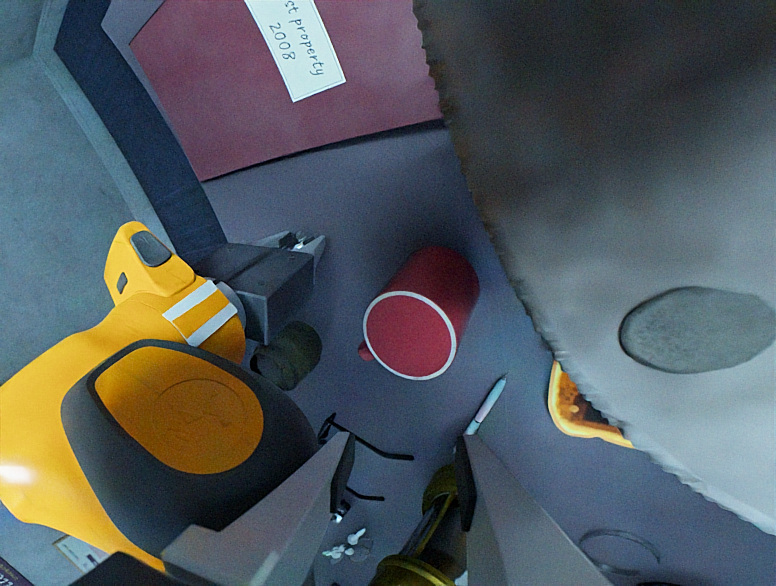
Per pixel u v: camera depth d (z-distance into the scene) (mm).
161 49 260
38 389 161
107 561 53
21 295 1830
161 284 190
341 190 228
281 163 268
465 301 139
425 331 157
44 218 1777
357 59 127
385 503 368
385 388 298
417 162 148
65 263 1865
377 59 116
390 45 103
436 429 244
